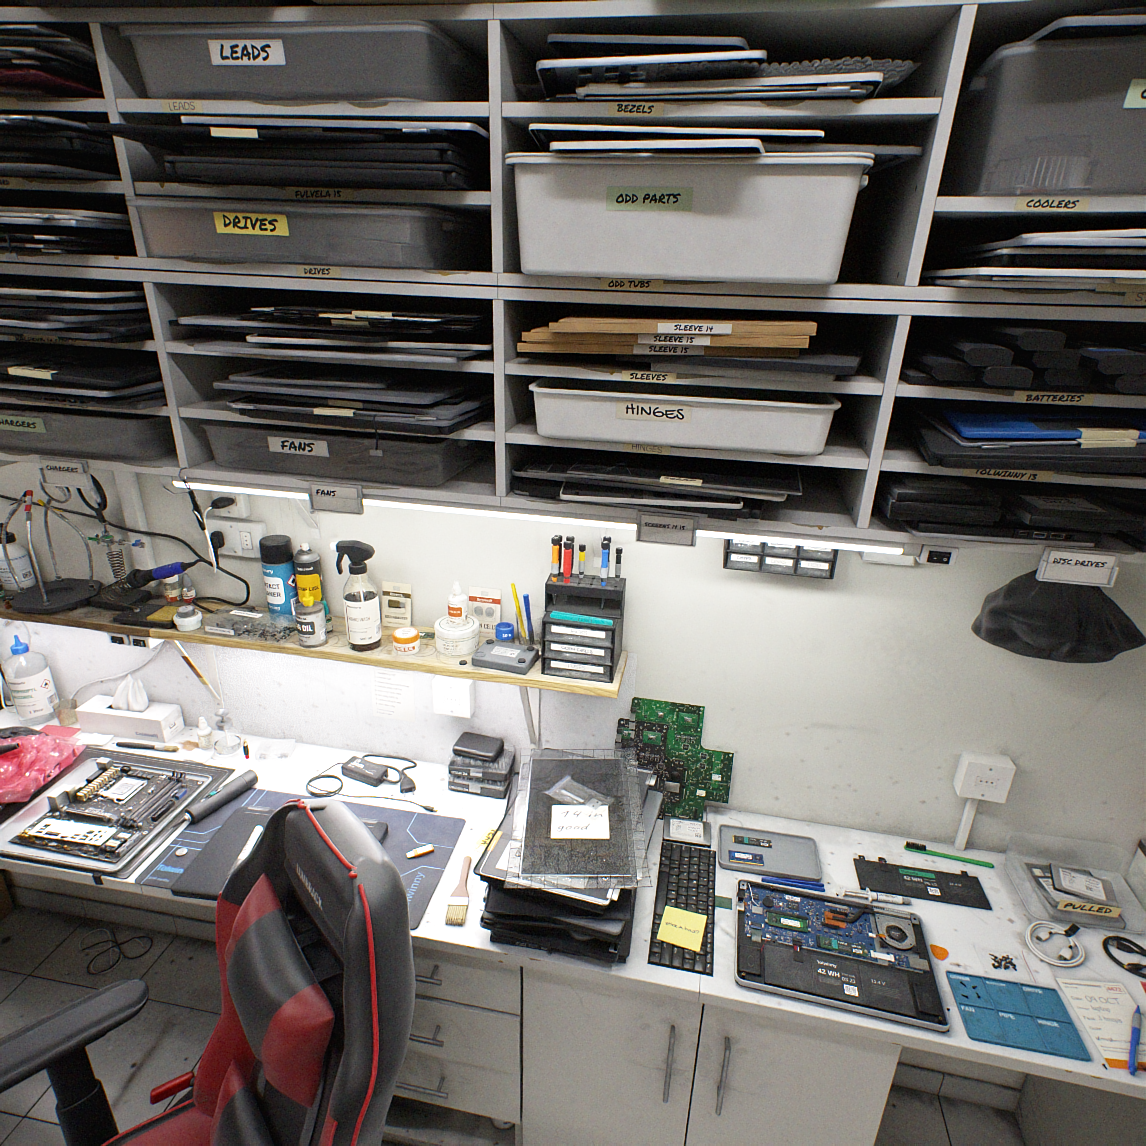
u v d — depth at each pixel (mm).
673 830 1528
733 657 1467
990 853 1514
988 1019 1177
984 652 1362
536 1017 1334
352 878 967
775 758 1538
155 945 2112
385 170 862
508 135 910
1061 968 1272
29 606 1570
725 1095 1314
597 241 872
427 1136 1596
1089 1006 1207
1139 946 1314
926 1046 1150
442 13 848
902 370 941
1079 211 806
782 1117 1306
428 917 1320
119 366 1090
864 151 830
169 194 992
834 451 978
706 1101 1330
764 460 971
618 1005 1280
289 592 1551
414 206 995
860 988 1203
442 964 1329
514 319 1016
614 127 809
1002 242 824
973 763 1410
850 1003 1185
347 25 885
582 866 1228
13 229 1038
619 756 1562
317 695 1711
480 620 1537
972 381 890
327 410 991
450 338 1092
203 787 1611
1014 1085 1753
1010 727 1410
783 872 1424
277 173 878
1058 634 1181
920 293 862
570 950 1238
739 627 1439
